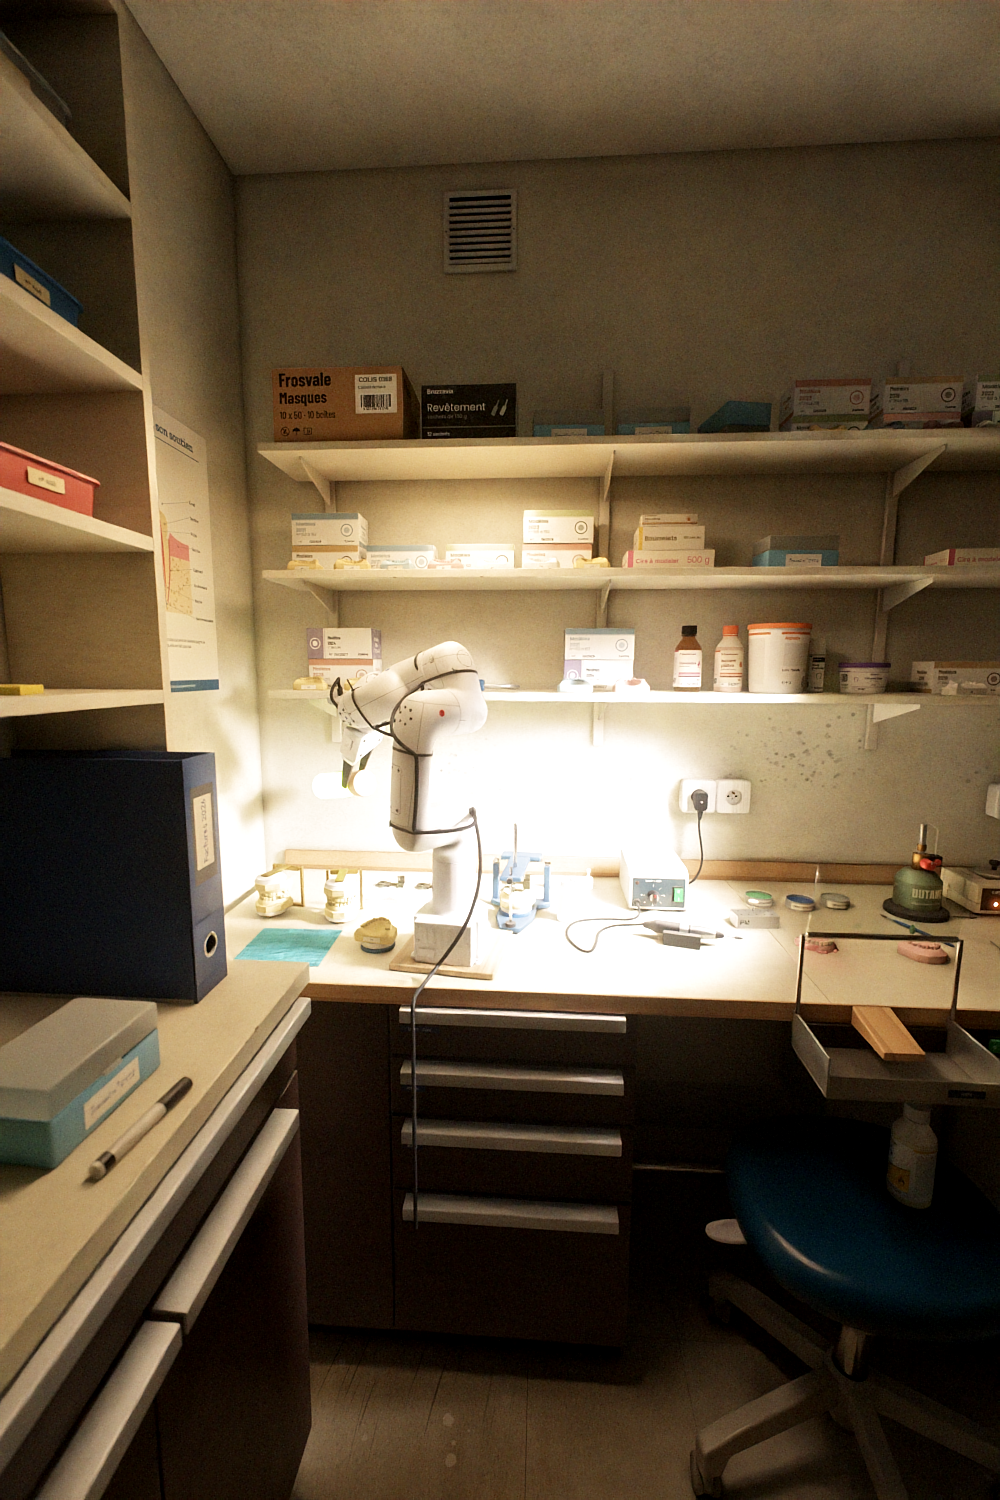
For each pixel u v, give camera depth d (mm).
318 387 1336
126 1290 565
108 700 767
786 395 1418
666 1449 1104
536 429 1361
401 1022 1076
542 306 1489
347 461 1415
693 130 1368
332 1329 1294
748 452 1344
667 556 1380
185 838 797
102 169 791
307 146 1415
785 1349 1268
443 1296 1183
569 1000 1060
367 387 1329
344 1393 1187
